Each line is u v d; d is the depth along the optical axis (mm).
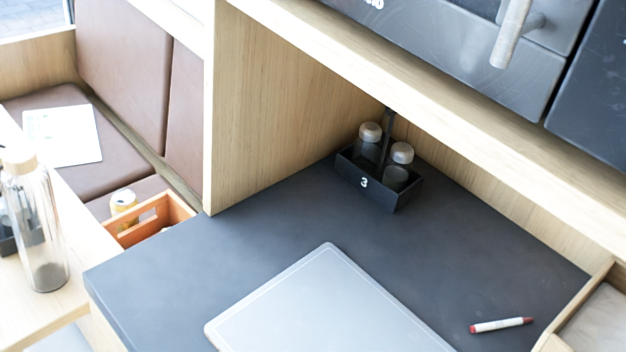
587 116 338
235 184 748
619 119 324
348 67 450
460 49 388
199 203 1592
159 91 1464
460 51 388
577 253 769
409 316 658
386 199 800
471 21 374
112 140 1625
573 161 365
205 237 716
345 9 456
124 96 1619
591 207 336
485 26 368
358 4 443
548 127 359
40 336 814
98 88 1735
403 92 416
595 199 335
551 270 761
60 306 838
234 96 656
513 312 694
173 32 1292
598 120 334
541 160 360
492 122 388
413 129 915
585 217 341
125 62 1561
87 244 938
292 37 489
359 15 447
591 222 340
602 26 314
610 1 306
